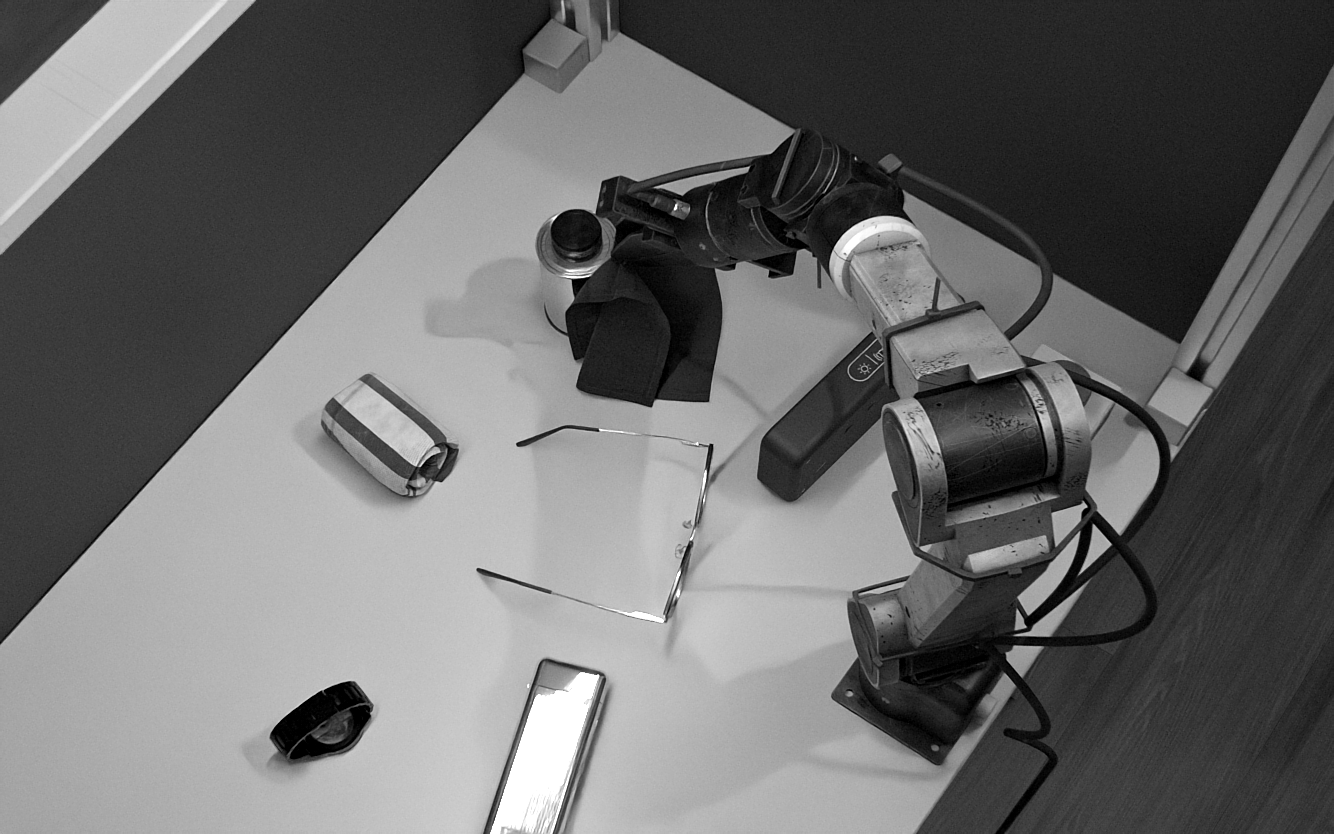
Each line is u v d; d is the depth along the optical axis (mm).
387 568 1428
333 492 1453
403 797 1358
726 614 1413
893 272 1103
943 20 1345
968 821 2209
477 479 1457
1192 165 1312
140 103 725
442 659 1399
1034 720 2257
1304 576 2329
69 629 1409
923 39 1377
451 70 1492
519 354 1500
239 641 1405
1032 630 1408
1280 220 1251
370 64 1378
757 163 1229
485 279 1526
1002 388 1010
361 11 1325
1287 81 1189
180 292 1336
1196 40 1207
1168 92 1265
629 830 1349
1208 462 2390
